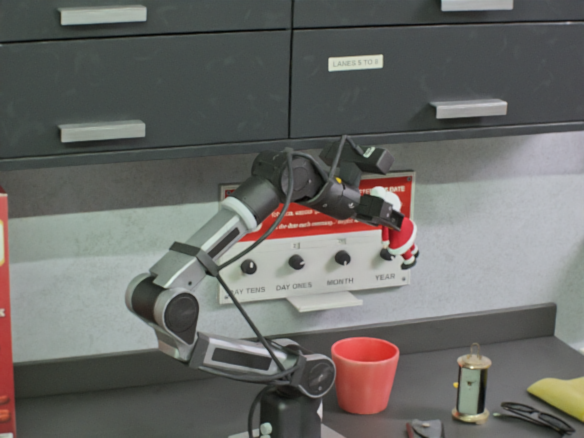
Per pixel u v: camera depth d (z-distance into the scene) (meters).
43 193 2.394
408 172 2.603
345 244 2.597
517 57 2.410
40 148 2.167
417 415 2.449
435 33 2.346
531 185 2.719
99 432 2.349
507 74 2.412
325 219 2.569
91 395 2.485
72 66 2.152
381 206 2.202
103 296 2.479
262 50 2.251
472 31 2.368
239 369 2.173
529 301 2.786
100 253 2.457
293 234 2.555
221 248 2.105
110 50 2.166
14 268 2.410
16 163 2.157
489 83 2.404
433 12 2.335
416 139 2.380
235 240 2.117
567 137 2.720
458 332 2.728
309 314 2.626
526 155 2.699
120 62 2.176
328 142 2.297
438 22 2.343
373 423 2.415
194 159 2.472
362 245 2.608
